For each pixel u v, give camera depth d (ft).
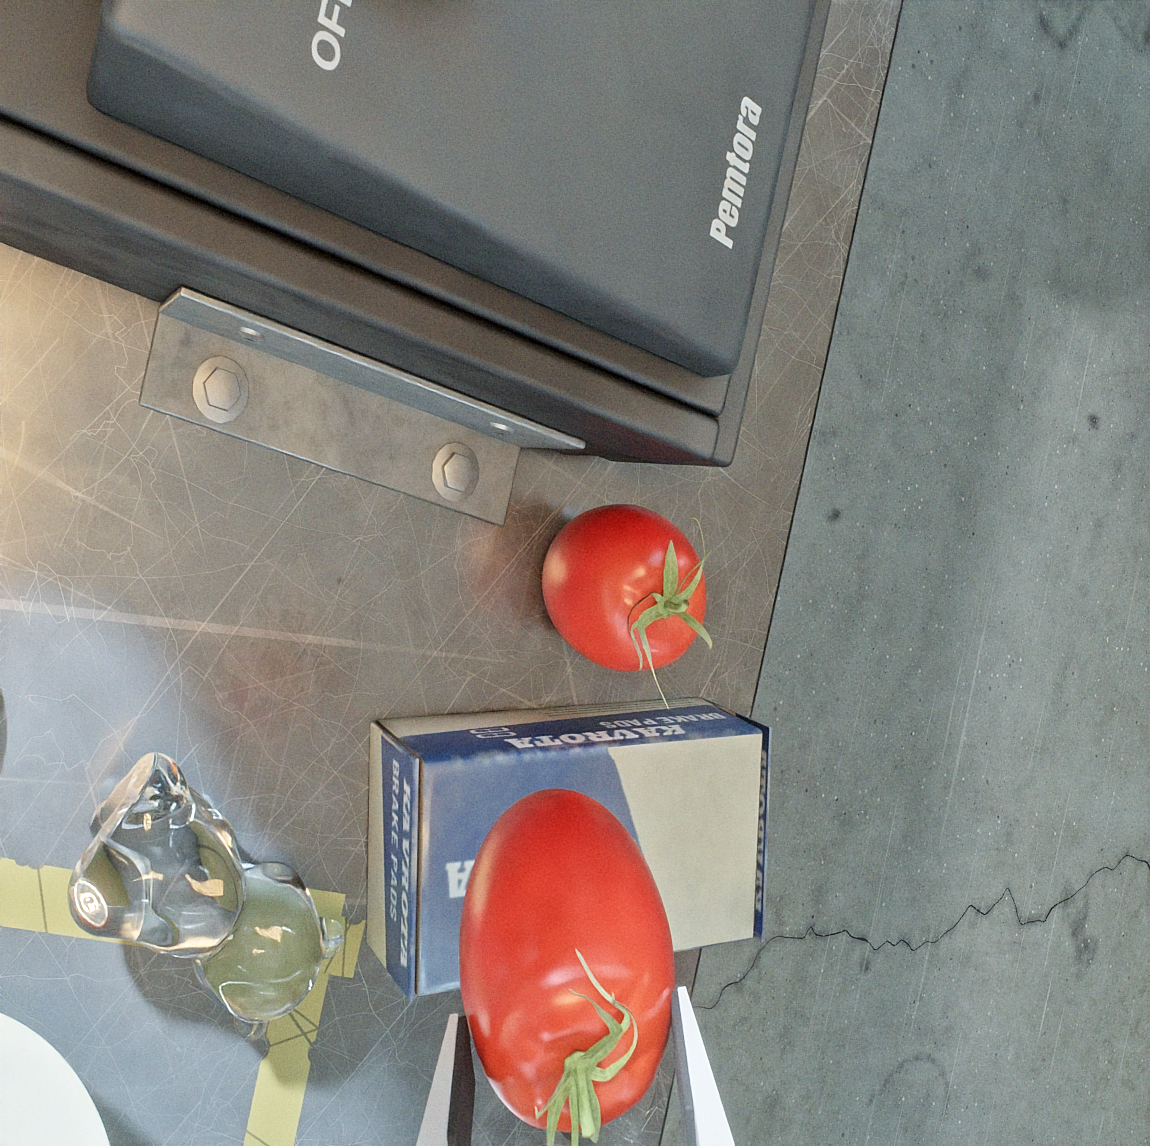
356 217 0.988
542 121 0.945
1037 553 6.456
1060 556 6.536
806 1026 6.007
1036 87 6.171
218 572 1.347
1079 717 6.711
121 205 0.934
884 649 6.029
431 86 0.878
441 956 1.317
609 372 1.148
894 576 6.018
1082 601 6.643
